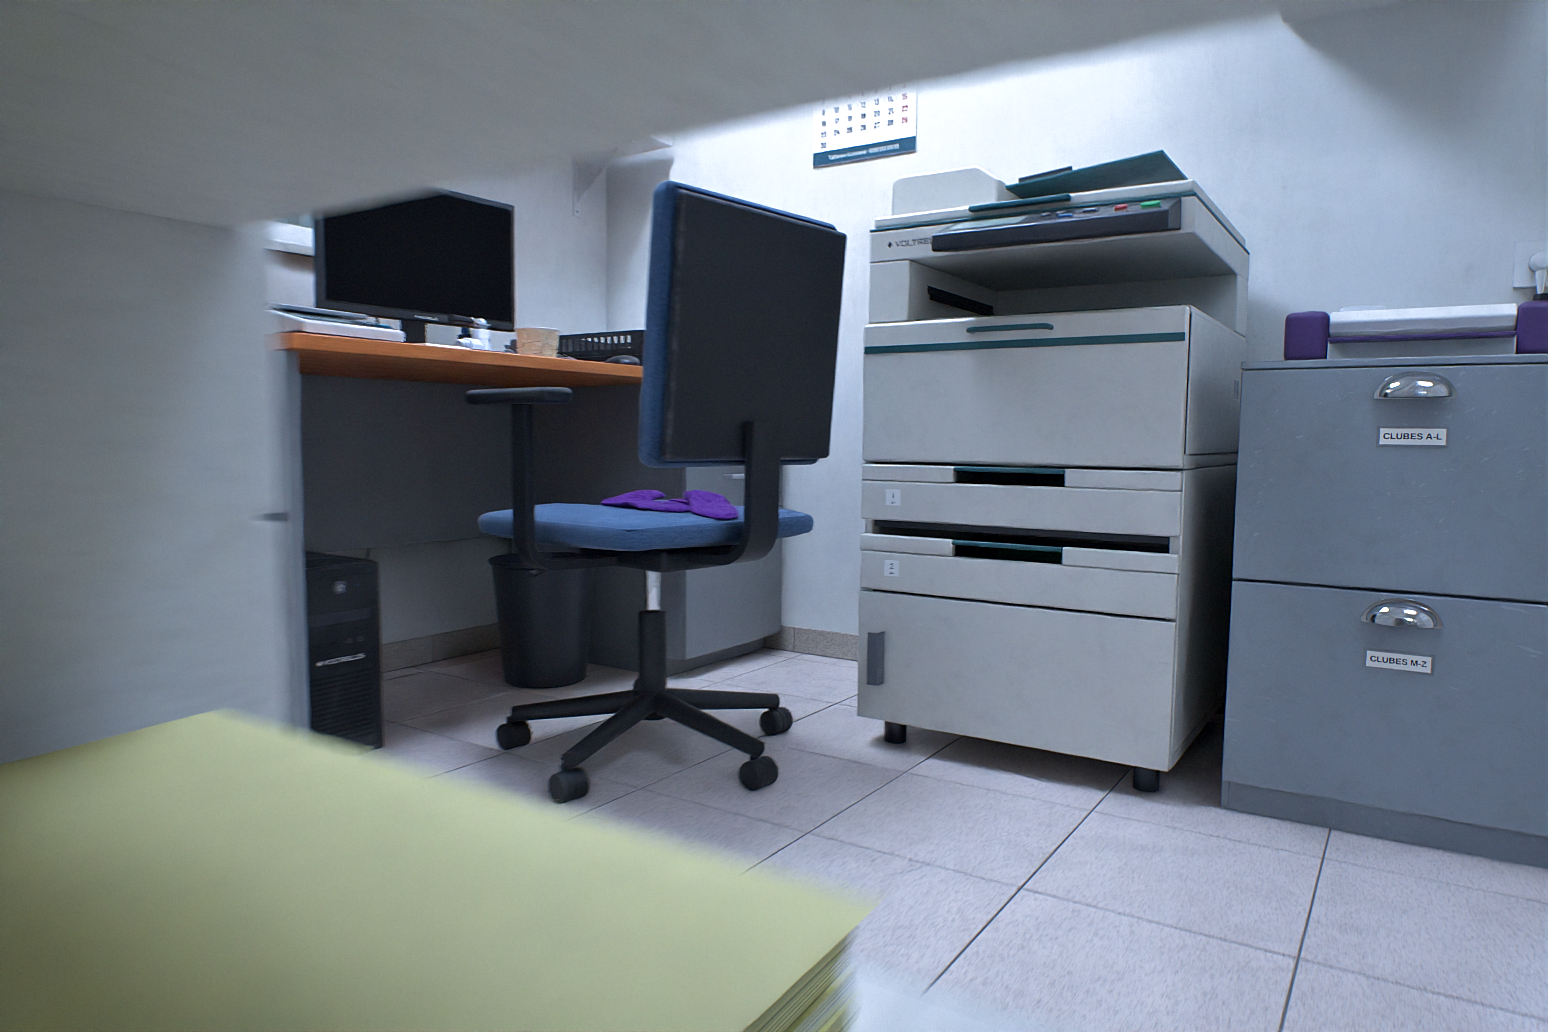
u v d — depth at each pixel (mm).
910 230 1817
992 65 173
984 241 1643
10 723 271
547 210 2854
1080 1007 1032
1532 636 1347
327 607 1723
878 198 2545
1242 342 1993
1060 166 2285
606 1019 136
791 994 157
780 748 1903
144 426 297
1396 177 1925
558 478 2622
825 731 2017
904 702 1864
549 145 223
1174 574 1585
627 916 163
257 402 326
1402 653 1433
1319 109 1990
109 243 286
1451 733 1406
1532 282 1784
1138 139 2187
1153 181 1849
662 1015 136
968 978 1089
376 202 2162
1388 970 1104
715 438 1570
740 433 1611
